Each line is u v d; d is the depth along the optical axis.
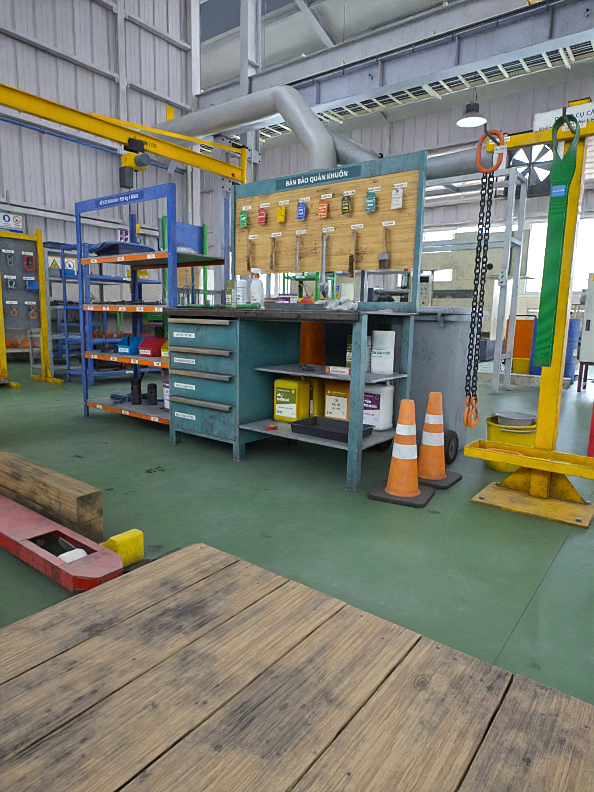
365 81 7.535
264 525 2.036
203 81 14.157
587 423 4.254
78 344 8.767
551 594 1.571
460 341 2.903
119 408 3.724
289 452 3.132
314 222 3.080
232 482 2.548
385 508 2.248
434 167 6.108
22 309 5.669
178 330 3.086
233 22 11.879
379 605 1.489
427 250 6.569
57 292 8.812
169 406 3.220
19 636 1.089
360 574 1.666
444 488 2.512
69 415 4.081
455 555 1.816
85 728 0.854
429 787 0.761
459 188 6.237
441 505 2.301
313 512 2.183
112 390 5.426
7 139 8.066
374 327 3.152
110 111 9.406
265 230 3.316
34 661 1.013
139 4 9.601
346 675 0.994
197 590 1.287
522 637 1.354
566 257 2.220
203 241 4.550
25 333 8.465
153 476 2.612
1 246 5.425
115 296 9.704
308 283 12.788
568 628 1.399
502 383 6.832
